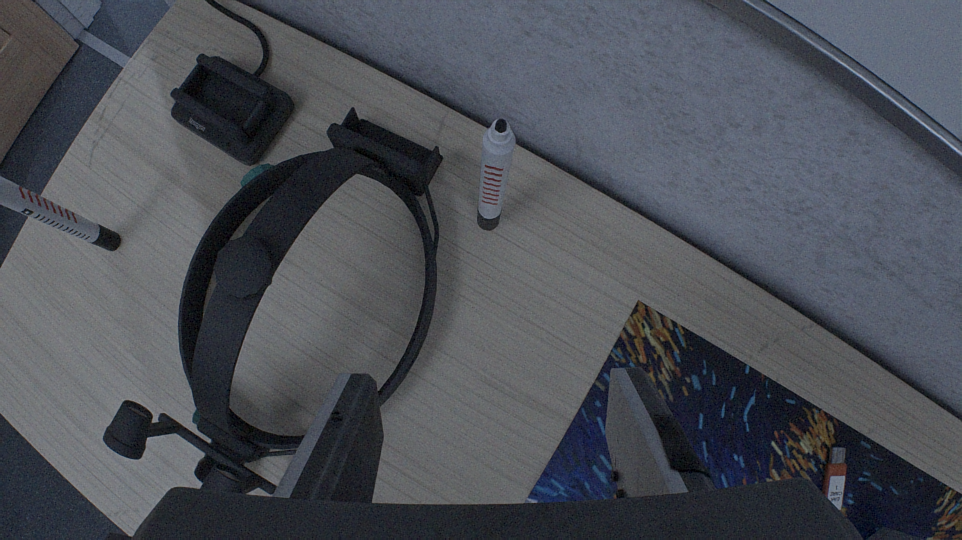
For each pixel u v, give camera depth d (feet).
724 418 1.218
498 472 1.187
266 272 0.842
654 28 0.804
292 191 0.937
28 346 1.202
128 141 1.326
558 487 1.180
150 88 1.359
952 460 1.199
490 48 1.115
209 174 1.311
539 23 0.952
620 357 1.242
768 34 0.612
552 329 1.255
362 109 1.354
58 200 1.287
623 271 1.287
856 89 0.595
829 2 0.530
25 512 3.425
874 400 1.233
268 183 1.236
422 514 0.225
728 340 1.259
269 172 1.213
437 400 1.217
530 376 1.233
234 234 1.281
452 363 1.234
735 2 0.599
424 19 1.142
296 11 1.426
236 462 1.049
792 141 0.844
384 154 1.171
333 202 1.303
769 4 0.588
